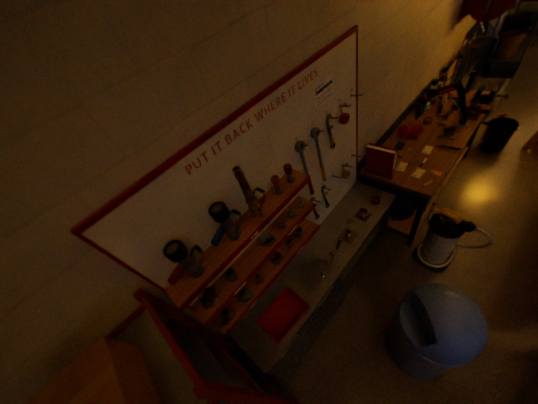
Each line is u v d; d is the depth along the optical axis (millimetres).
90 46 682
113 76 744
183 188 1053
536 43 4748
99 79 723
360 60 1687
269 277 1676
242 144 1194
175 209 1065
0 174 656
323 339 2324
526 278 2250
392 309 2348
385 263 2657
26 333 855
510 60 4256
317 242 2111
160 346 1017
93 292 968
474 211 2798
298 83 1304
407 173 2239
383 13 1663
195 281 1184
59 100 680
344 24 1417
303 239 1810
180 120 947
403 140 2541
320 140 1681
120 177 872
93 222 840
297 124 1435
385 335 2223
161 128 907
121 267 1012
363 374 2078
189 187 1072
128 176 890
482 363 1945
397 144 2505
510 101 3857
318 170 1822
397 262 2632
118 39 721
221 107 1054
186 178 1044
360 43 1607
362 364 2124
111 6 682
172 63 847
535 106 3653
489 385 1857
